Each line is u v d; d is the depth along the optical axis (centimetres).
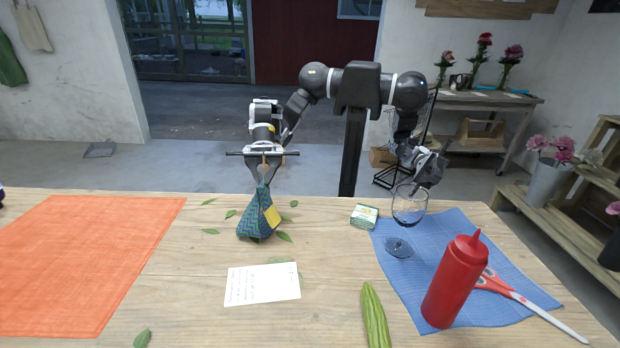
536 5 243.8
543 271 57.9
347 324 46.2
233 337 43.6
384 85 80.5
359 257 59.3
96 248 58.4
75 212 68.5
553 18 250.0
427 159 65.7
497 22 251.4
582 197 214.3
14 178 238.5
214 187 238.4
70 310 46.3
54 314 45.5
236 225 66.7
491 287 52.5
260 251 59.7
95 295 48.9
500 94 241.8
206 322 45.5
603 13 219.4
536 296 52.2
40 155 277.0
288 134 86.9
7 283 50.3
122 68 269.6
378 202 77.5
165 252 58.4
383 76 81.3
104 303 47.6
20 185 229.7
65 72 271.8
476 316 48.1
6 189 76.0
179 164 271.9
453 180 265.3
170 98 476.9
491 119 287.3
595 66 224.2
